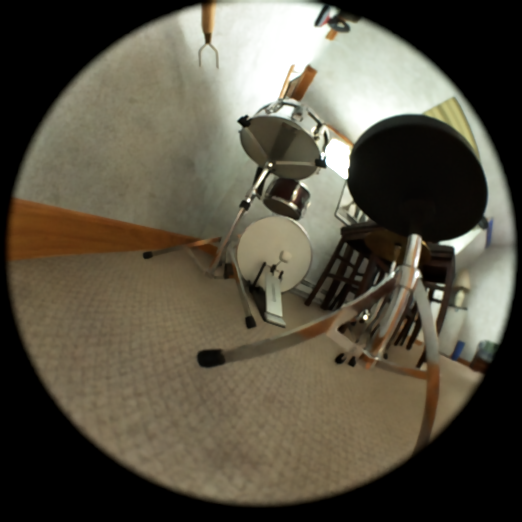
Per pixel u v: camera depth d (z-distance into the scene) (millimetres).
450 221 92
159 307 206
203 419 64
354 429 61
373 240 510
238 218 447
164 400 64
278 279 643
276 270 688
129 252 311
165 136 236
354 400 130
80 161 68
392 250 483
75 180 76
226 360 144
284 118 299
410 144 73
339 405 120
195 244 413
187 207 632
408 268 122
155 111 150
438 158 52
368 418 76
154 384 75
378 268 1263
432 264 444
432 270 527
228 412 85
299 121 303
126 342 97
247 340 259
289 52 225
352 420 81
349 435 53
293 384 166
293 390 151
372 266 621
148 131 177
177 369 113
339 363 269
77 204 101
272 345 141
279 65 308
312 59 406
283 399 128
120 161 160
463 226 68
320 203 1372
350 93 732
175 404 67
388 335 116
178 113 212
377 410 89
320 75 673
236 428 66
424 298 95
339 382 189
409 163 96
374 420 67
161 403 59
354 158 161
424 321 82
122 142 134
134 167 209
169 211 486
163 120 190
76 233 112
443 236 125
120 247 269
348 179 213
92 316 82
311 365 240
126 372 64
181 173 421
